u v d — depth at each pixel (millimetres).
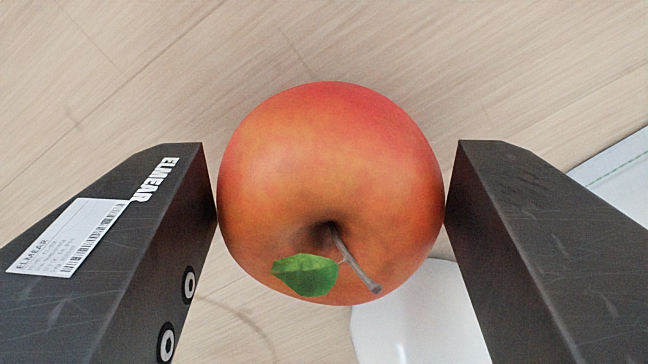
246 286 177
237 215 91
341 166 85
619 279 60
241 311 186
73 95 132
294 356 203
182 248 84
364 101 96
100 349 53
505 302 70
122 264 65
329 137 86
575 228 69
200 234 96
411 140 94
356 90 100
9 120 138
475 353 135
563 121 133
